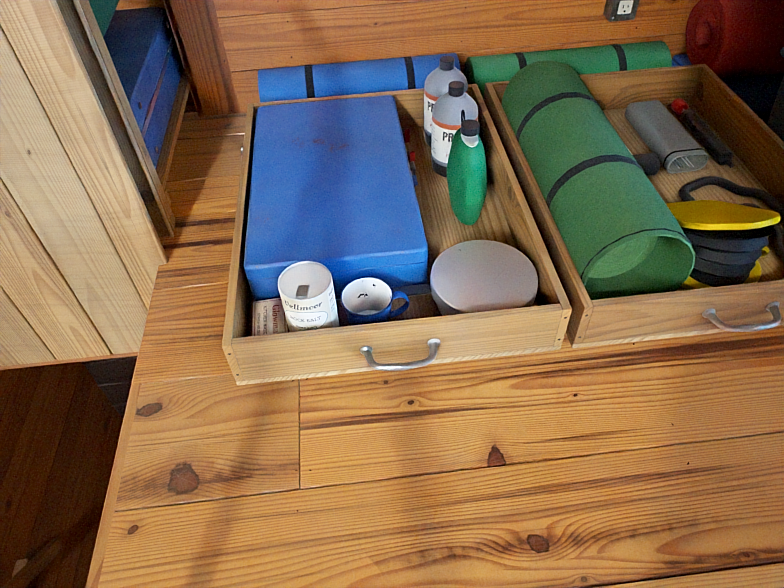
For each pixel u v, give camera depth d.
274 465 0.942
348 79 1.510
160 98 1.413
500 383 1.032
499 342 0.975
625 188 0.983
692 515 0.866
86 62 1.026
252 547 0.857
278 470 0.936
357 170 1.182
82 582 2.696
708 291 0.947
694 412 0.981
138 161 1.180
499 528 0.863
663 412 0.983
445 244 1.182
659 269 1.053
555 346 1.002
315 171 1.184
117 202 1.137
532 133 1.189
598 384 1.024
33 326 1.361
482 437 0.963
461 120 1.185
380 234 1.050
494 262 1.045
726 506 0.873
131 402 1.032
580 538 0.850
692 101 1.495
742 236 1.023
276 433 0.981
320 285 0.927
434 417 0.991
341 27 1.531
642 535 0.849
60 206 1.130
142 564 0.846
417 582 0.817
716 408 0.984
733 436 0.950
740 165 1.324
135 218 1.170
